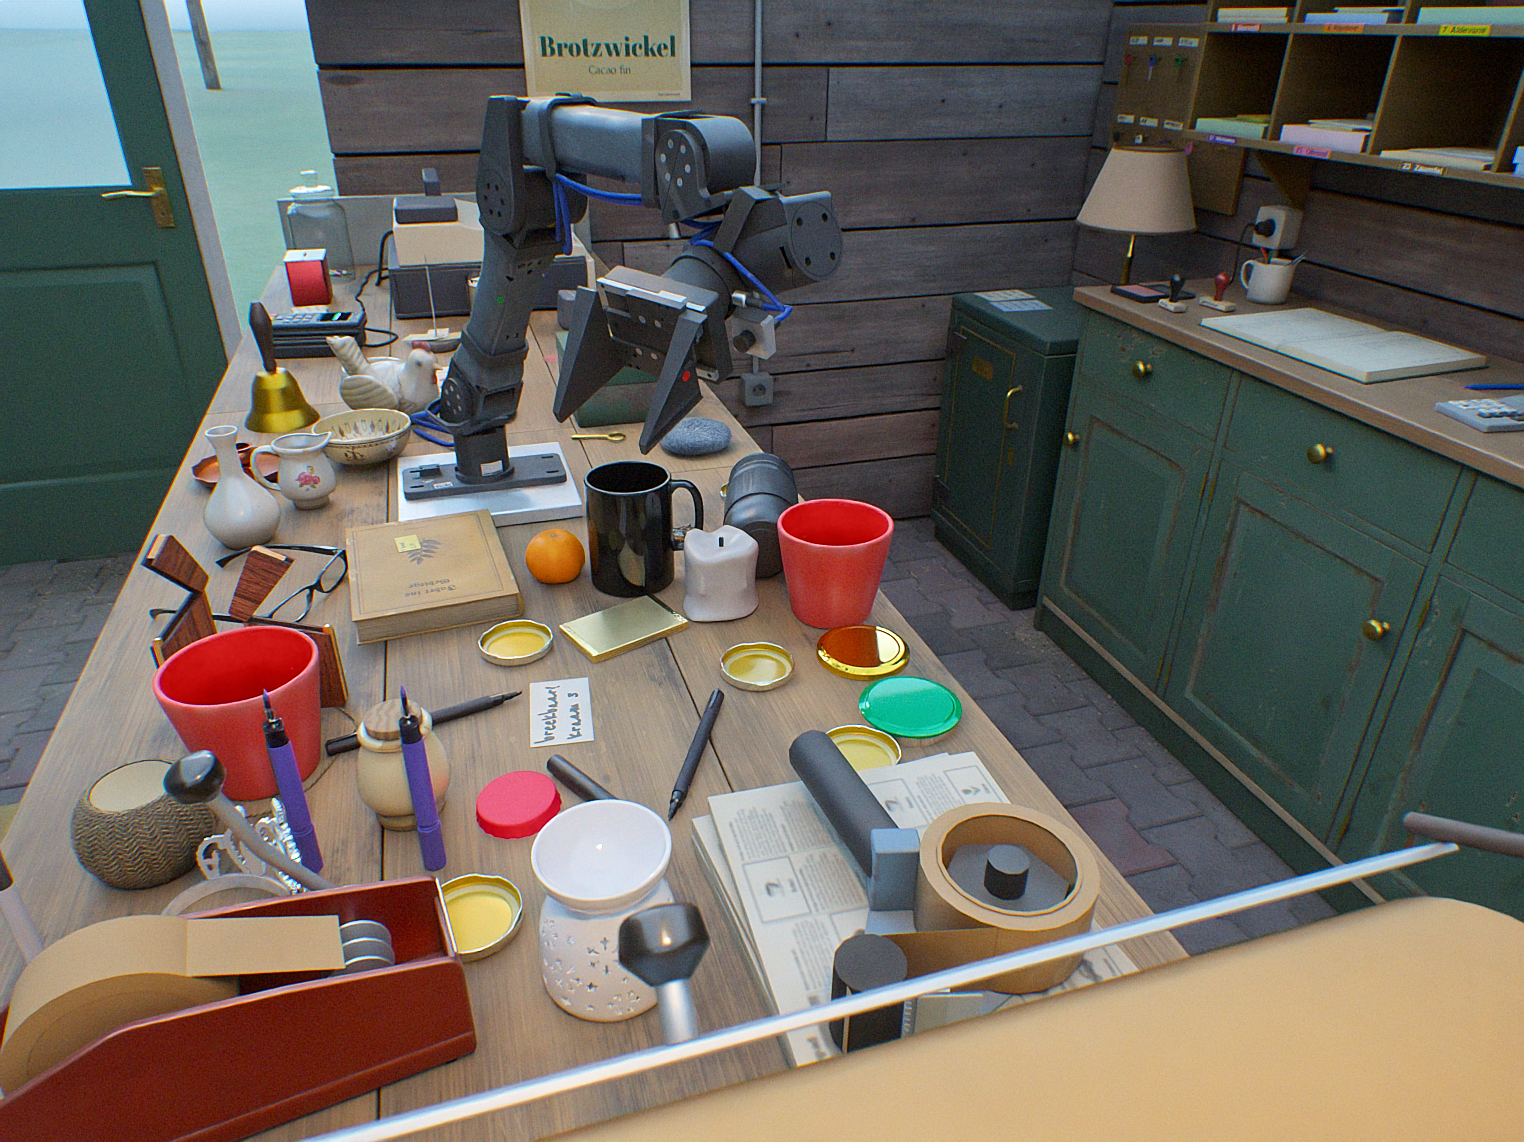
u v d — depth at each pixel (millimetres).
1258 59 2134
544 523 1162
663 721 836
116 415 2881
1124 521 2289
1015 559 2712
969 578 2969
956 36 2651
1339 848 1820
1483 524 1480
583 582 1041
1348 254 2134
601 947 561
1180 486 2104
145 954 477
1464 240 1891
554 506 1160
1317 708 1827
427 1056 547
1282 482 1832
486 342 1073
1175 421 2089
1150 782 2177
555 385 1616
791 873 637
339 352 1425
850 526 998
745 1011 592
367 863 693
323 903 551
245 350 1754
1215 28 2047
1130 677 2345
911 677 873
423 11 2277
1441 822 339
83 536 3000
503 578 991
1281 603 1875
